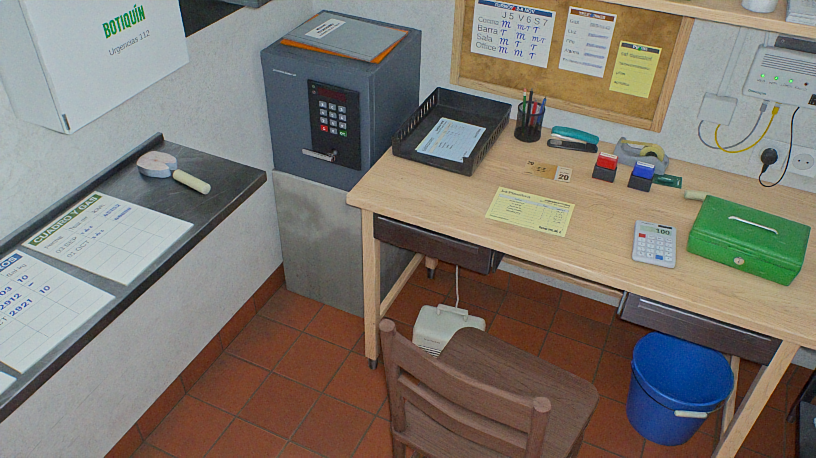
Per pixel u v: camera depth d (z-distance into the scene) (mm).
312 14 2261
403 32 2065
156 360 2025
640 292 1588
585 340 2434
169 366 2096
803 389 2096
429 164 1937
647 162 1924
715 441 2122
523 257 1681
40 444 1685
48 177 1473
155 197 1556
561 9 1878
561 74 1989
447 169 1920
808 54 1668
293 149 2152
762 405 1663
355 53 1945
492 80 2099
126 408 1960
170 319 2030
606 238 1708
